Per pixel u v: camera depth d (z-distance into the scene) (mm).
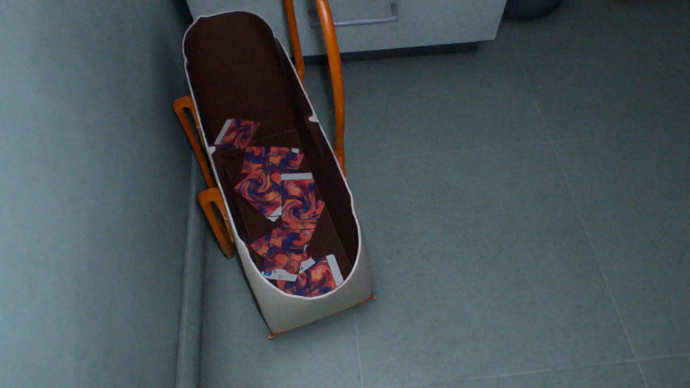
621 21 1062
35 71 381
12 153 343
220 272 779
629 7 1085
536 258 783
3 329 316
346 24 802
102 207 469
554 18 1070
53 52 410
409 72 995
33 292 351
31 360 341
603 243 795
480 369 698
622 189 846
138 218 553
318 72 998
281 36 855
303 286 752
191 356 668
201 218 789
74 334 399
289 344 720
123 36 563
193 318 694
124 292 499
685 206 828
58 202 395
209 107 814
